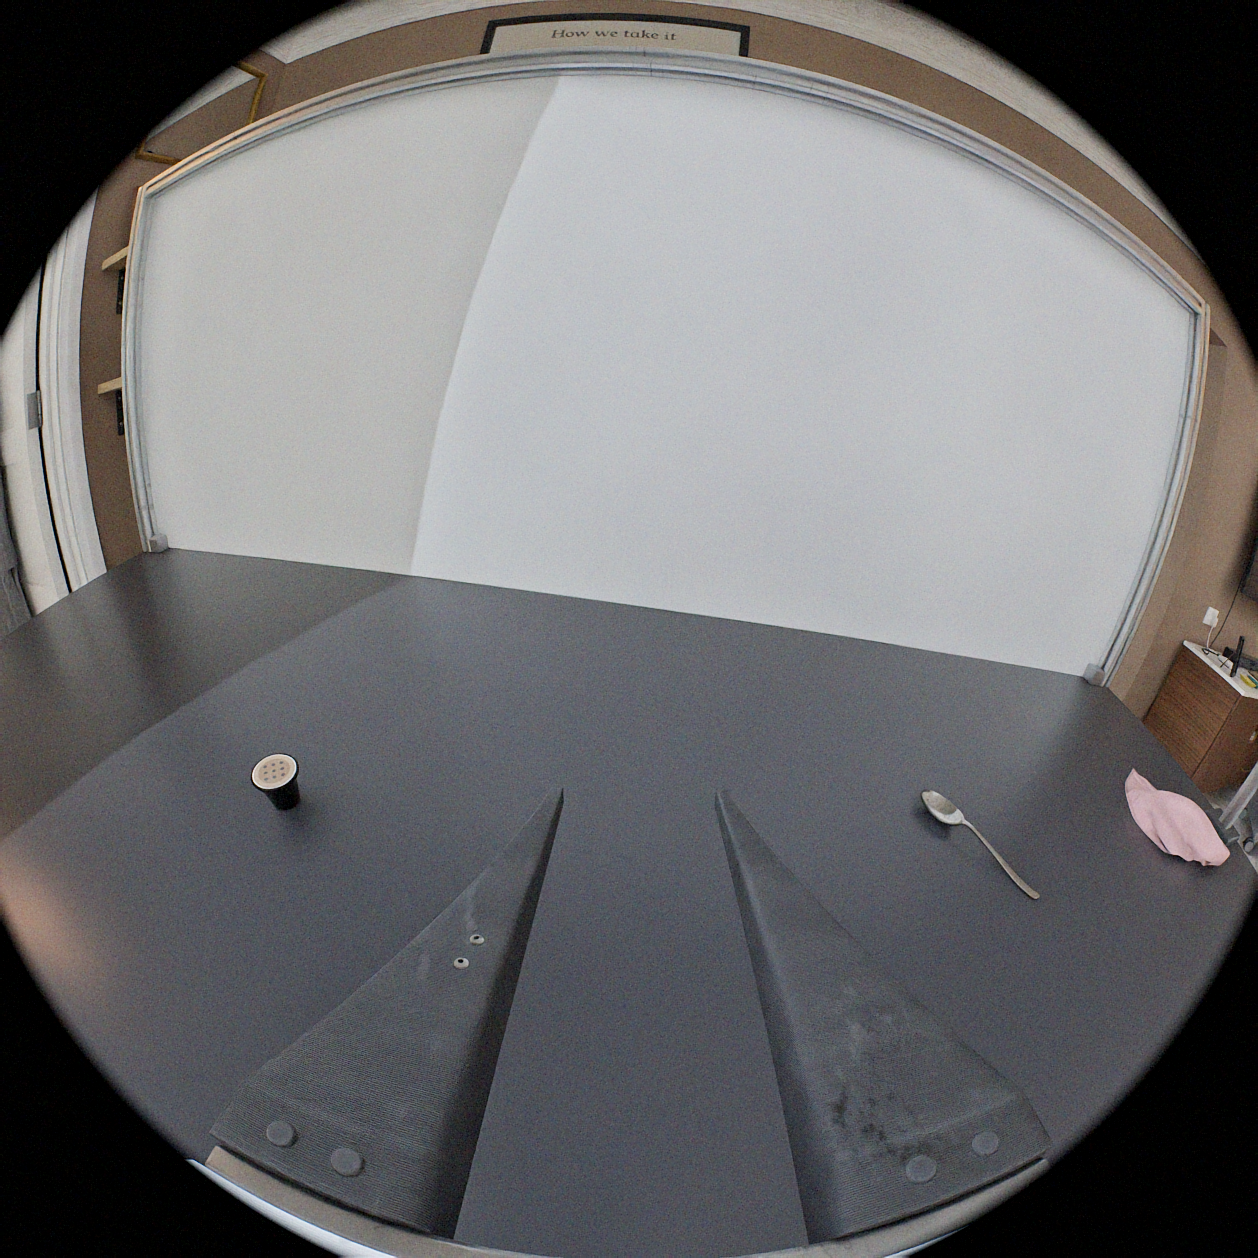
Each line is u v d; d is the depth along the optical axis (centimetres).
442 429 53.2
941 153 30.4
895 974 21.7
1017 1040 15.8
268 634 45.7
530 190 39.2
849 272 40.6
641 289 44.3
